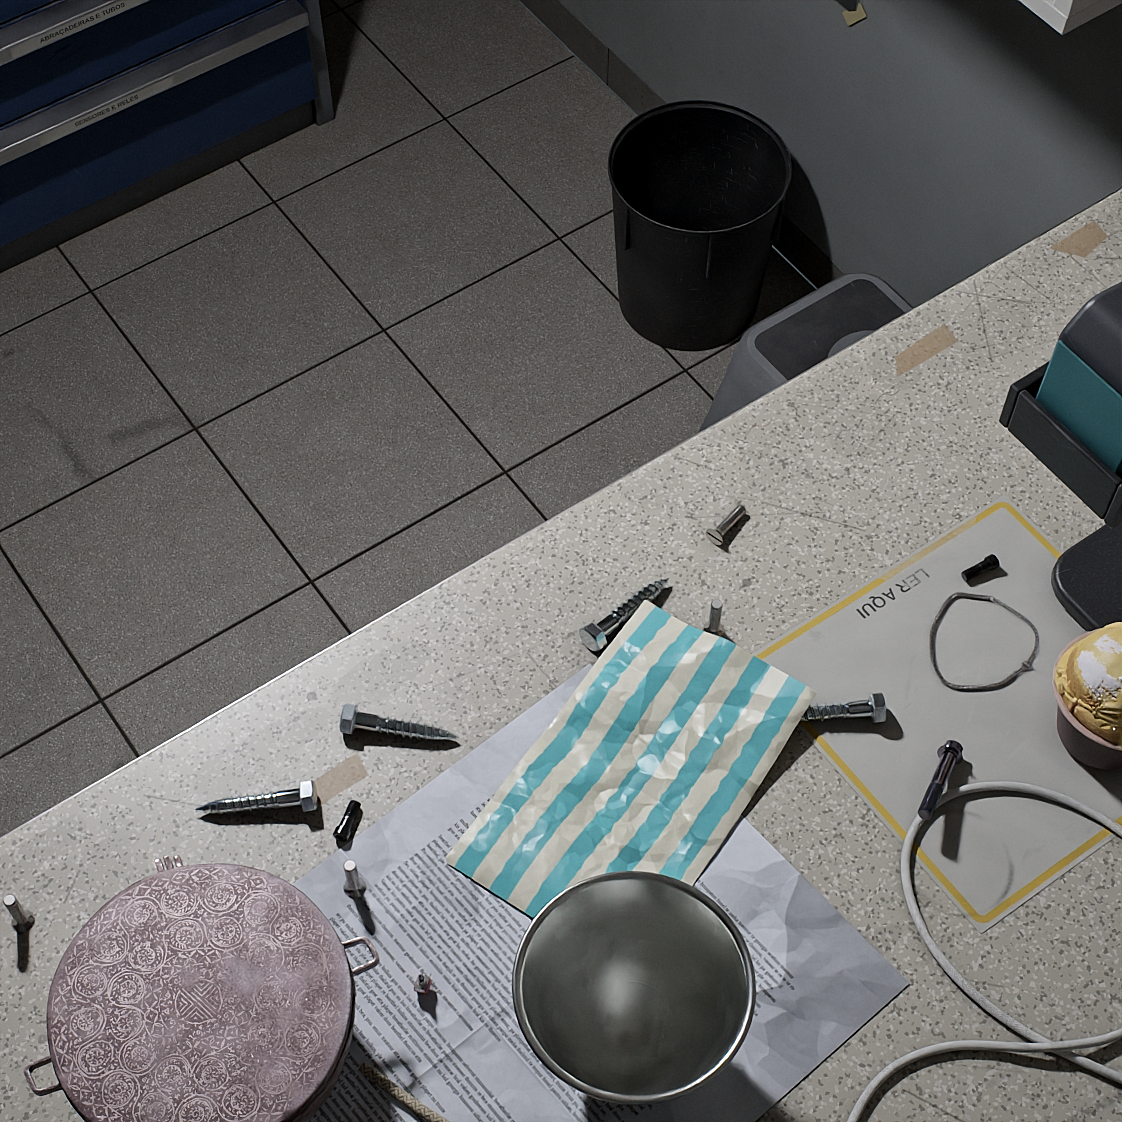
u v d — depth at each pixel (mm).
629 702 1249
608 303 2691
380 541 2469
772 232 2504
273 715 1258
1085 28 1972
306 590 2426
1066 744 1234
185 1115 1032
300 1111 1040
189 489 2512
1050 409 997
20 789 2271
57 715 2326
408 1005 1148
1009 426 1025
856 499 1354
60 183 2629
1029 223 2217
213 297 2695
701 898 1074
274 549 2460
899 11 2221
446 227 2770
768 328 2382
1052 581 1304
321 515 2490
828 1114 1113
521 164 2840
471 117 2894
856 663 1280
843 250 2592
